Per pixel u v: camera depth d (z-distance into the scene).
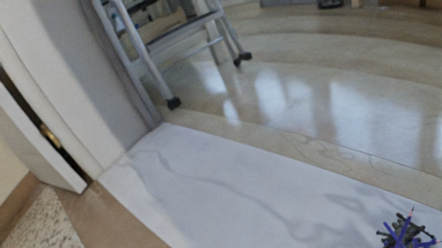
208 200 0.525
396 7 1.492
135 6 1.721
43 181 0.614
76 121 0.458
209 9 0.713
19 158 0.490
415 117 0.676
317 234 0.477
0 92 0.211
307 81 0.810
